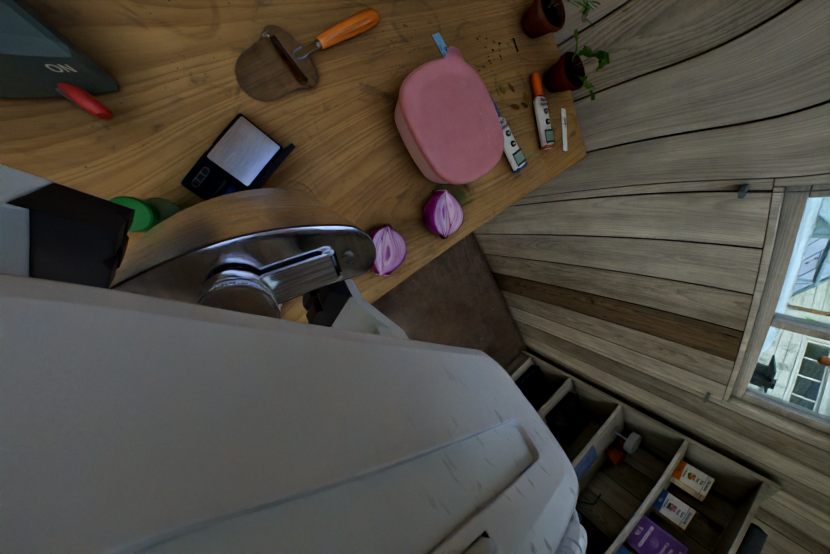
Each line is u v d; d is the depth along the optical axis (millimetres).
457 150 377
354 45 315
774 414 718
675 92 433
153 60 221
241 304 62
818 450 627
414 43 355
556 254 1079
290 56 277
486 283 1660
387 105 369
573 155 612
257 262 71
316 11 276
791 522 886
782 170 381
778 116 346
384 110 369
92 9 202
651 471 1370
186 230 74
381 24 321
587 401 1681
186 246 61
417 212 451
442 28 367
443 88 336
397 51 347
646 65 436
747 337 640
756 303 568
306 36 281
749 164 417
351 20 285
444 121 353
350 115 347
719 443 990
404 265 467
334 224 81
